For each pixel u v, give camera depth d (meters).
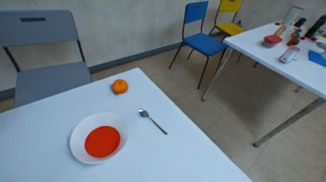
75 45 1.373
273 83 2.128
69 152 0.409
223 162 0.457
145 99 0.587
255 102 1.776
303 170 1.257
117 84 0.560
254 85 2.020
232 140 1.356
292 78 0.903
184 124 0.533
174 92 1.679
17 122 0.445
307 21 2.212
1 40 0.814
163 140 0.477
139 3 1.510
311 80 0.901
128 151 0.436
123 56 1.819
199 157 0.456
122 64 1.890
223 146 1.299
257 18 2.680
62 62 1.397
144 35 1.818
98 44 1.511
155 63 2.020
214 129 1.410
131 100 0.573
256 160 1.255
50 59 1.314
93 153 0.392
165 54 2.224
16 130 0.428
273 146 1.379
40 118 0.465
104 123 0.449
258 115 1.631
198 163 0.443
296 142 1.453
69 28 0.939
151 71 1.883
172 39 2.206
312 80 0.903
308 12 2.169
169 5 1.768
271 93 1.952
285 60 0.974
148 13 1.654
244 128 1.474
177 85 1.772
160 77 1.827
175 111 0.568
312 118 1.734
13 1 0.953
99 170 0.390
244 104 1.721
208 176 0.422
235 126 1.474
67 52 1.368
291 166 1.266
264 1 2.511
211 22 2.584
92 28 1.373
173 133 0.501
